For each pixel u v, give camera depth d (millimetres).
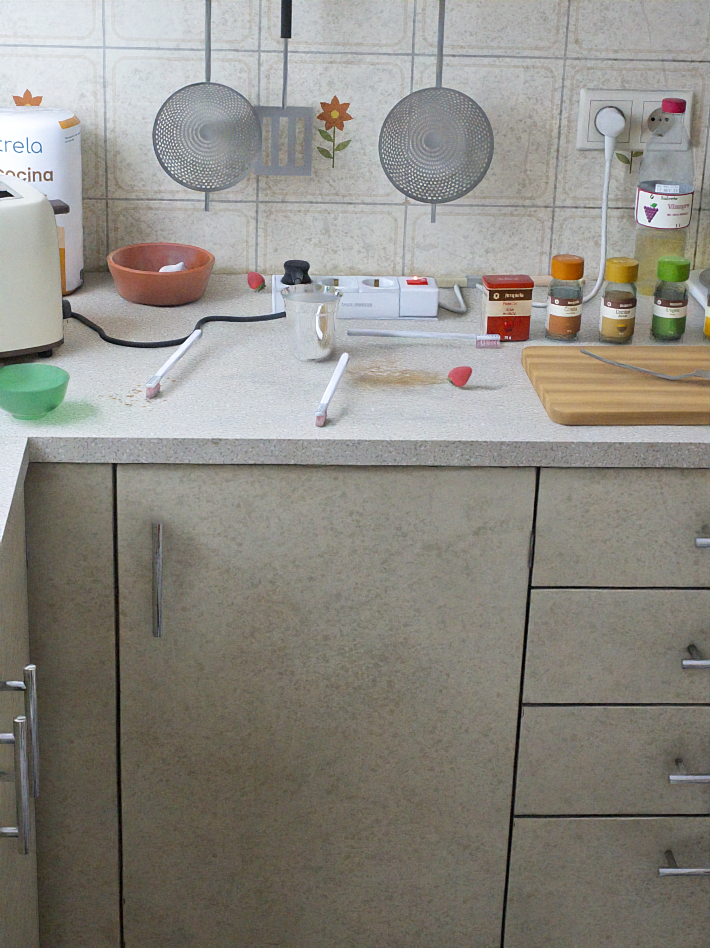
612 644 2197
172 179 2562
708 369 2267
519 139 2570
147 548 2115
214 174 2511
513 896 2322
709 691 2228
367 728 2220
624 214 2618
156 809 2244
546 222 2616
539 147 2575
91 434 2060
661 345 2398
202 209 2580
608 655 2202
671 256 2392
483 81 2537
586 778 2264
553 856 2303
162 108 2459
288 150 2512
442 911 2324
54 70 2497
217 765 2226
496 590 2161
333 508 2110
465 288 2590
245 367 2272
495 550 2142
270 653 2174
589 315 2500
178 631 2157
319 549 2128
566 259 2364
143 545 2113
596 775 2263
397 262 2625
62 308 2296
